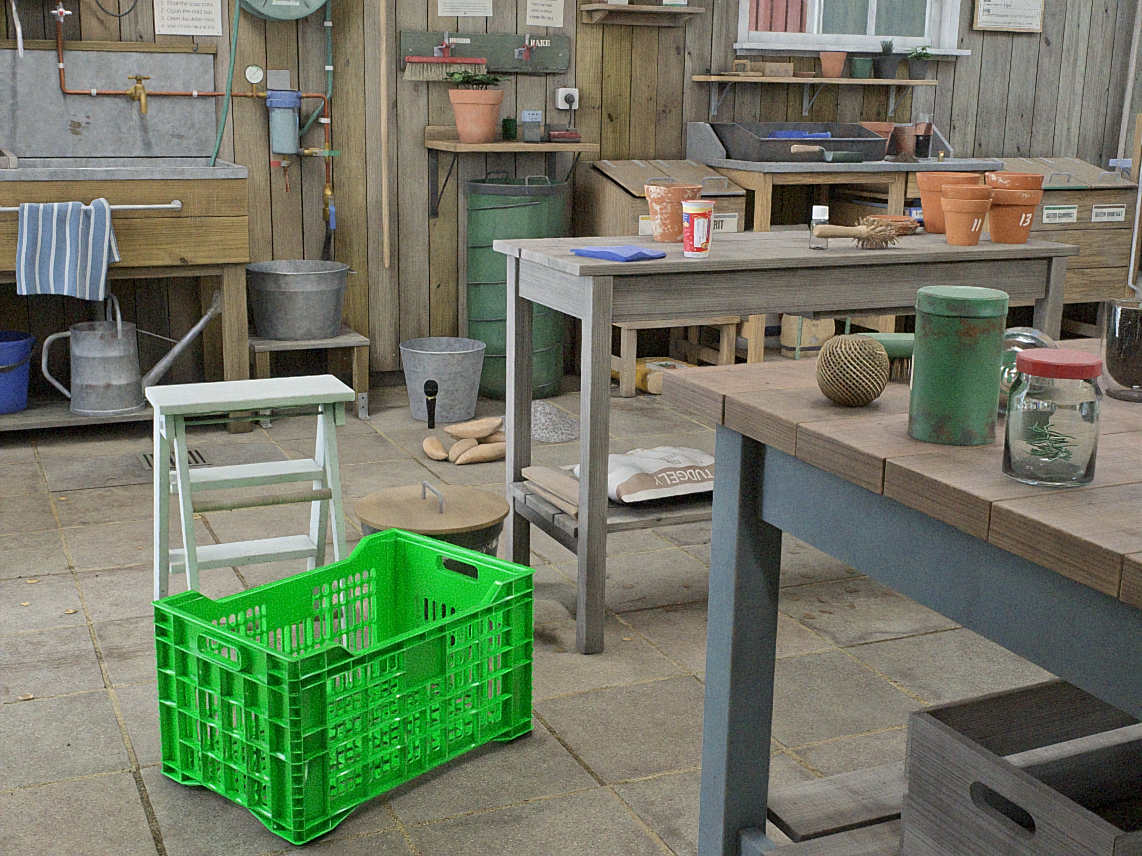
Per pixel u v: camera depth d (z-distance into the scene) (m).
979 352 1.368
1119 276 6.128
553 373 5.247
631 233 5.127
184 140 4.886
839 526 1.542
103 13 4.706
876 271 3.007
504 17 5.269
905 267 3.035
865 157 5.465
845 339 1.536
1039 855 1.469
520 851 2.167
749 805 1.801
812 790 1.868
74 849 2.147
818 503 1.576
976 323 1.361
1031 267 3.176
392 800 2.312
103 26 4.715
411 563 2.670
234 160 4.995
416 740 2.433
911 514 1.424
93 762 2.420
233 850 2.154
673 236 3.115
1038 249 3.155
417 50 5.145
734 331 5.419
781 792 1.862
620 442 4.637
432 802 2.308
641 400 5.254
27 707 2.625
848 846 1.732
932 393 1.389
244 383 2.754
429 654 2.323
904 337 1.693
